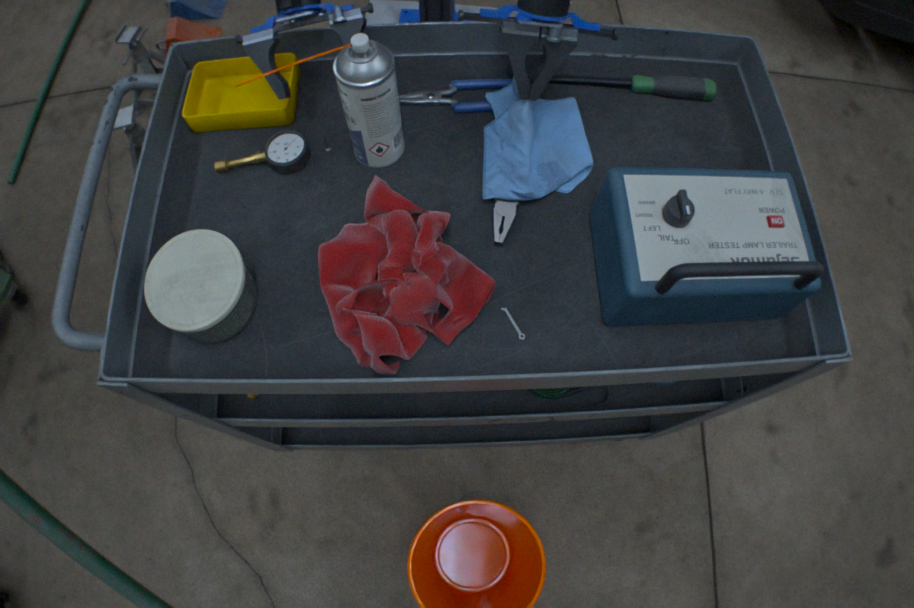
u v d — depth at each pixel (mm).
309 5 644
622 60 797
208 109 760
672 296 561
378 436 1256
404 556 1287
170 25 1752
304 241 688
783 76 1827
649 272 561
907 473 1337
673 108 767
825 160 1701
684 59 803
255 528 1301
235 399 896
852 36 1933
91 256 1551
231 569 1262
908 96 1834
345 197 710
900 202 1654
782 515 1312
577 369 636
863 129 1758
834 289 611
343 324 619
